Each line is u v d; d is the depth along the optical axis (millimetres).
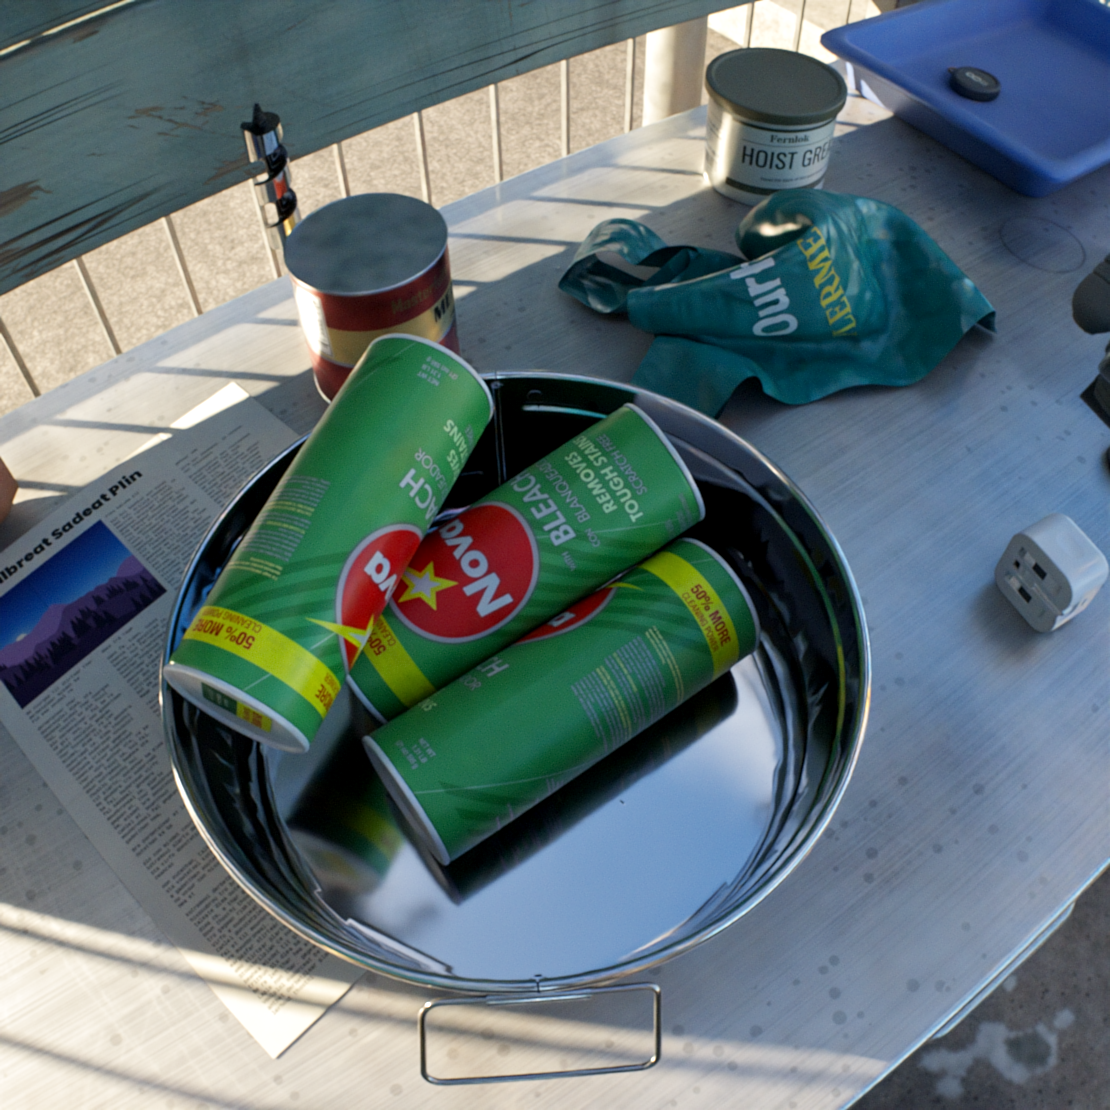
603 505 456
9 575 554
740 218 727
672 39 908
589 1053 414
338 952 351
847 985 428
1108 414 372
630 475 457
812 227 564
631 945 438
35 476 597
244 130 543
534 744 430
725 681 512
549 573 457
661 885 453
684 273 634
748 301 582
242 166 632
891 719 501
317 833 467
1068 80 865
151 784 483
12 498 559
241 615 383
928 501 578
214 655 375
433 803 413
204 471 595
